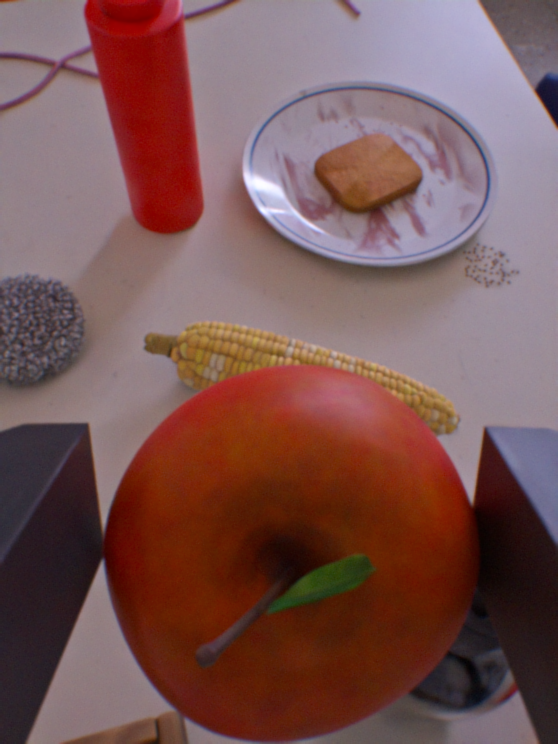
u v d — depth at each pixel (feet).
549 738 0.240
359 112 1.766
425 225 1.578
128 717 1.055
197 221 1.587
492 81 1.893
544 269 1.549
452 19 2.039
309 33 1.978
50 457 0.292
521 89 1.879
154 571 0.283
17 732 0.240
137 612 0.288
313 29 1.988
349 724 0.301
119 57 1.149
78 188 1.629
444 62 1.929
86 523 0.322
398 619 0.278
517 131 1.788
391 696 0.294
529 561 0.262
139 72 1.173
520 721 1.071
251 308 1.464
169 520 0.285
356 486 0.279
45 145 1.701
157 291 1.479
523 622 0.268
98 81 1.835
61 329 1.328
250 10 2.026
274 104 1.810
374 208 1.585
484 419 1.345
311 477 0.280
